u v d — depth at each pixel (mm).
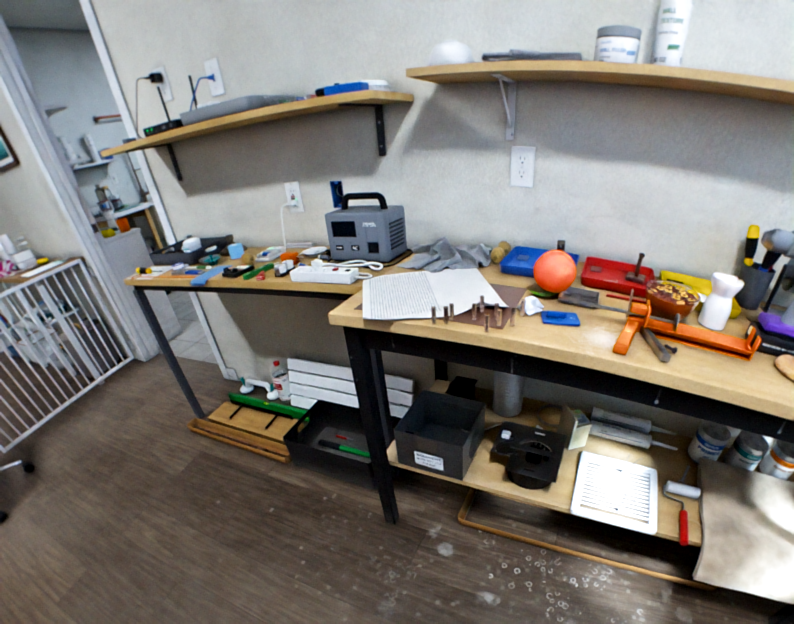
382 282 952
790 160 695
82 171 2637
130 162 2952
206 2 829
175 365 1656
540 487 1128
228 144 1154
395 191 1121
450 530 1394
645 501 1078
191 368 2288
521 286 918
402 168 1061
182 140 1187
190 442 1763
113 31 941
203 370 2257
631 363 662
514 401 1317
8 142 1424
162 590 1199
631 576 1233
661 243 956
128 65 1019
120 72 1044
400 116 949
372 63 863
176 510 1459
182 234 1520
